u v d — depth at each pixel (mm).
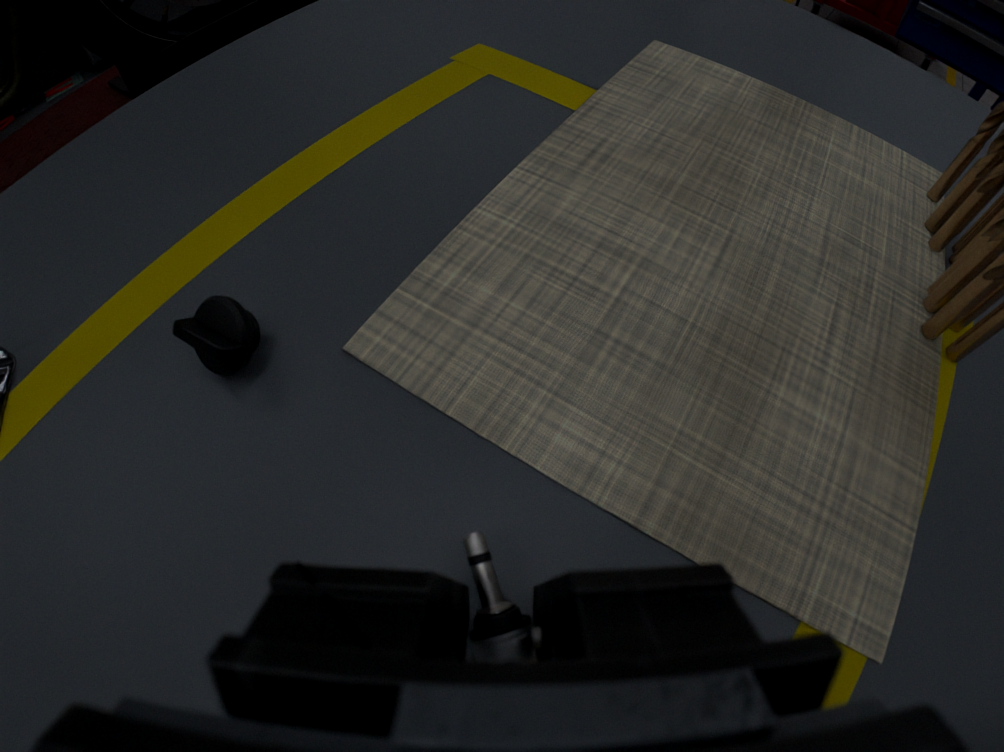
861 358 206
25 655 138
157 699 137
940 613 152
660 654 57
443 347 205
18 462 176
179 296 219
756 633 59
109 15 615
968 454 184
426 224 240
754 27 379
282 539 168
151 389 195
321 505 174
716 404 194
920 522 170
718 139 280
